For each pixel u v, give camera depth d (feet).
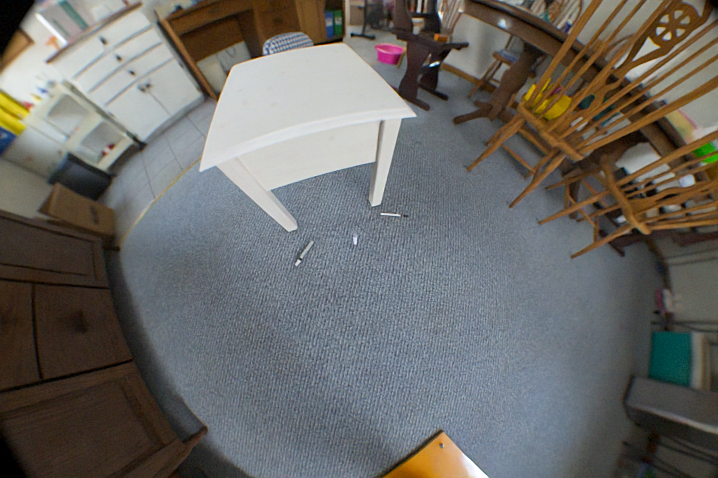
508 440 1.553
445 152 3.153
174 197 2.497
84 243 1.299
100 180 2.250
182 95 2.922
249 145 0.907
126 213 2.317
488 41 3.304
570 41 0.765
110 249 1.848
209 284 2.071
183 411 1.418
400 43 5.796
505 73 2.393
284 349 1.907
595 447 1.306
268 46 1.704
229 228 2.368
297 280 2.202
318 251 2.346
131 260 2.020
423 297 2.230
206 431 1.355
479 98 4.270
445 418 1.706
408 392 1.822
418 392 1.825
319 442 1.536
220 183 2.634
